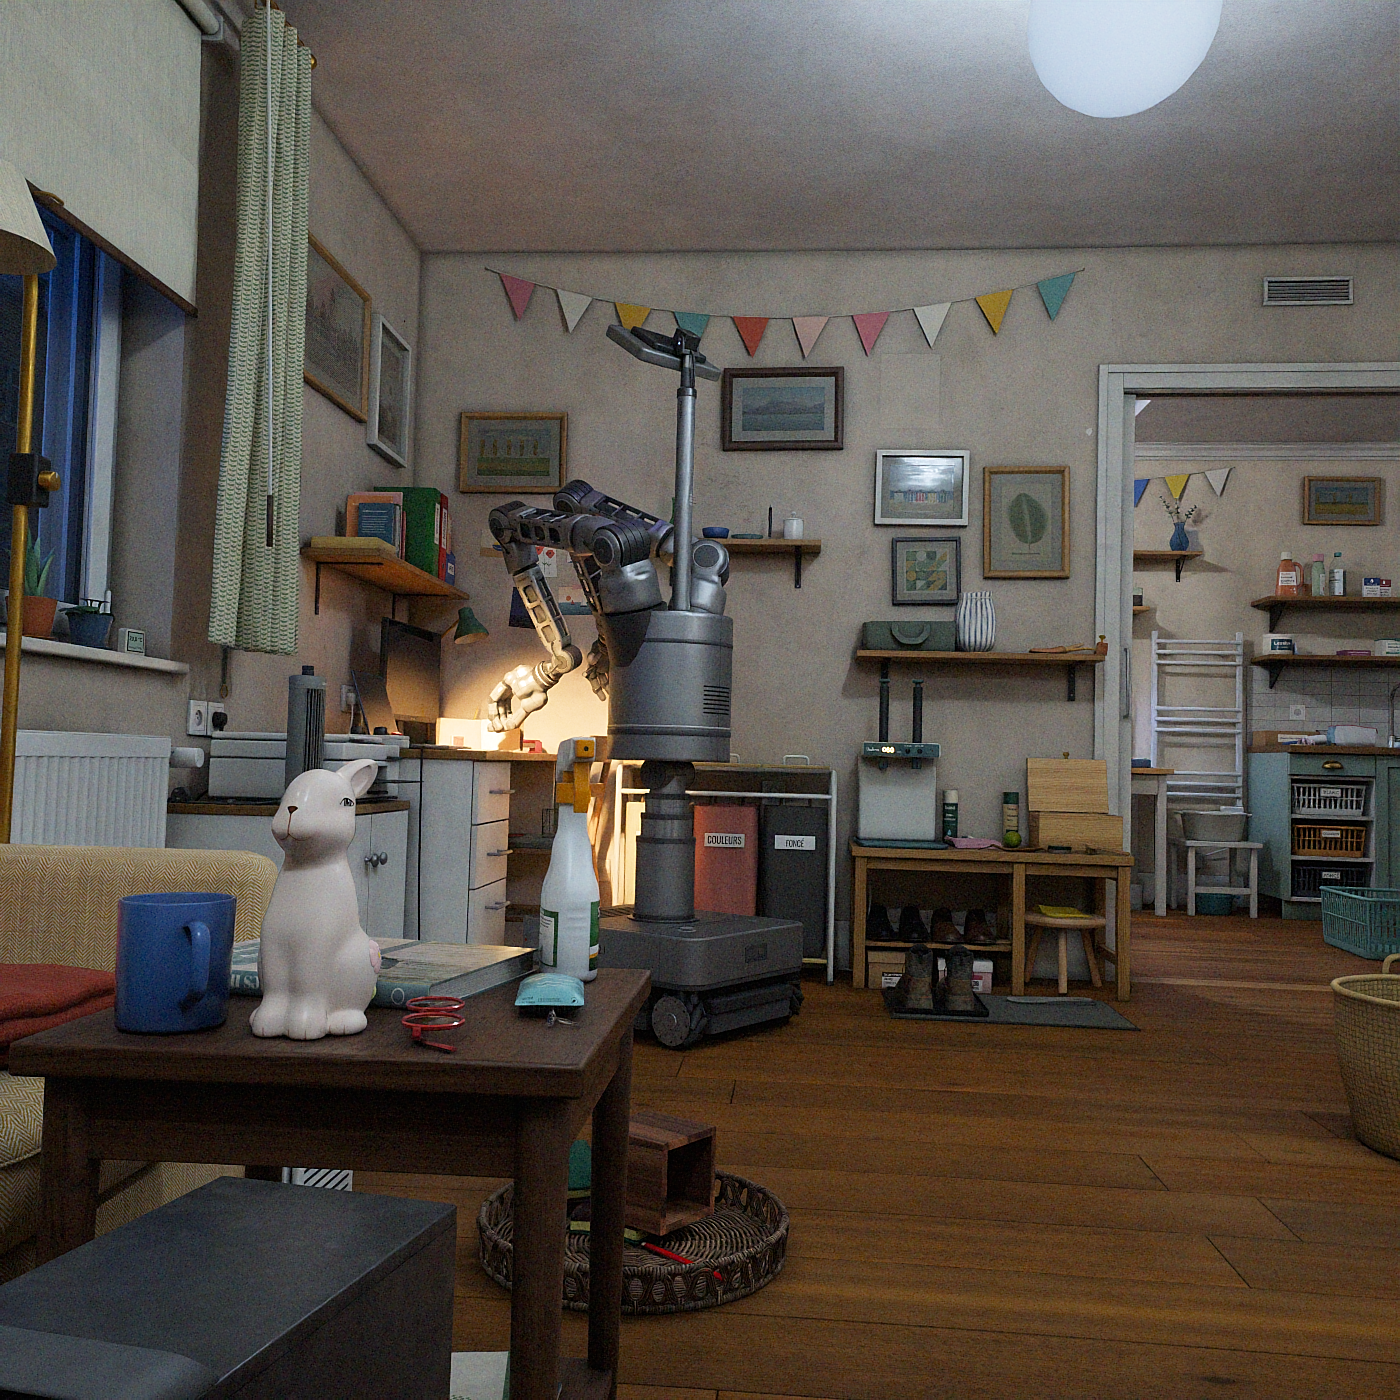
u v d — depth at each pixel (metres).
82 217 2.560
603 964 3.335
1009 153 3.931
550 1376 0.864
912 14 3.229
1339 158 3.932
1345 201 4.219
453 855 3.462
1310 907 6.615
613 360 4.741
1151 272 4.595
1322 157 3.927
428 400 4.791
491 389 4.773
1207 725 7.231
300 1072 0.867
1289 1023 3.806
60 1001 1.191
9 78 2.330
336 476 3.997
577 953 1.156
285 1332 0.556
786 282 4.703
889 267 4.674
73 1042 0.886
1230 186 4.124
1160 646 7.276
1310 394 4.608
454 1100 0.880
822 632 4.621
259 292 3.005
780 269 4.708
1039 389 4.605
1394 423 6.800
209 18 3.014
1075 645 4.447
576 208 4.394
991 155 3.946
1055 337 4.611
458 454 4.770
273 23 3.051
